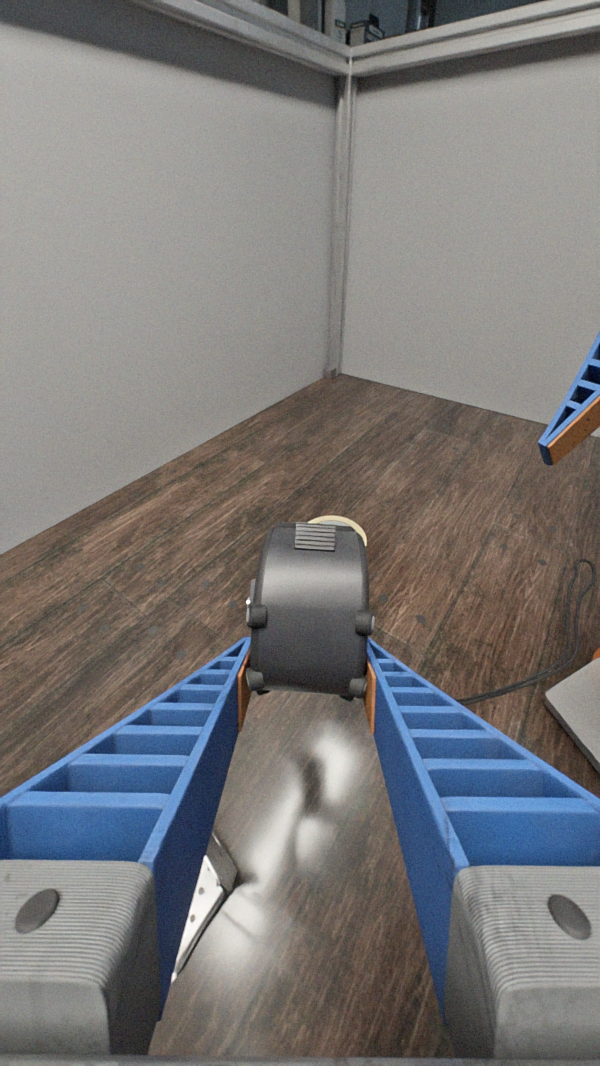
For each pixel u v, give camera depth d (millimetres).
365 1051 207
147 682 367
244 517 555
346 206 737
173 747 78
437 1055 206
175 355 593
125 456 596
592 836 59
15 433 456
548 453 152
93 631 411
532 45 500
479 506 568
